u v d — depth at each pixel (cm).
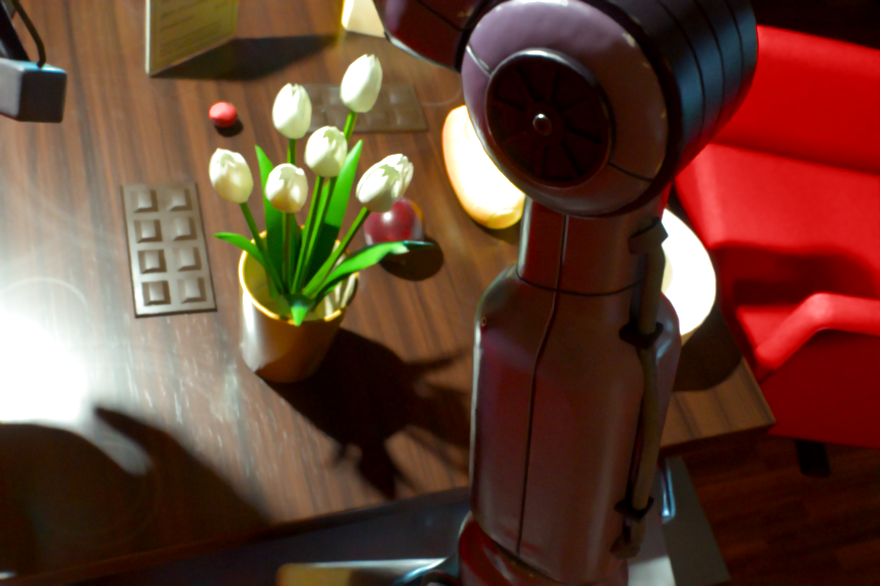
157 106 87.9
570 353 32.7
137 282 77.0
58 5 91.7
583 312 32.2
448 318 83.1
